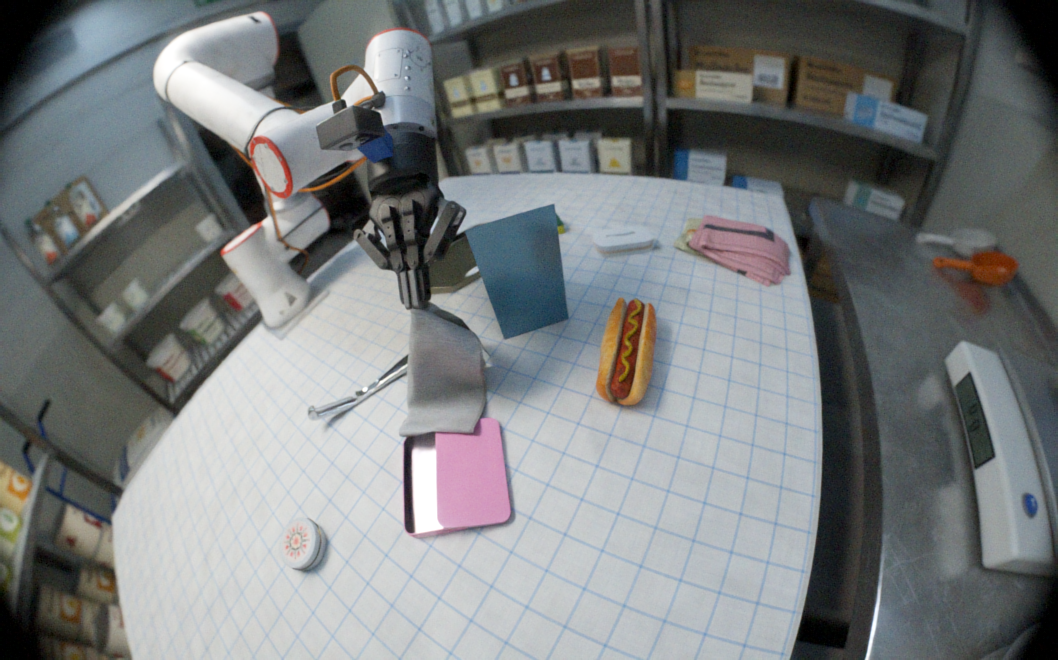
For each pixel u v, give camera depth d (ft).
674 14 2.925
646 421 1.105
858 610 0.508
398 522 1.007
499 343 1.521
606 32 3.643
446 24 3.651
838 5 1.451
